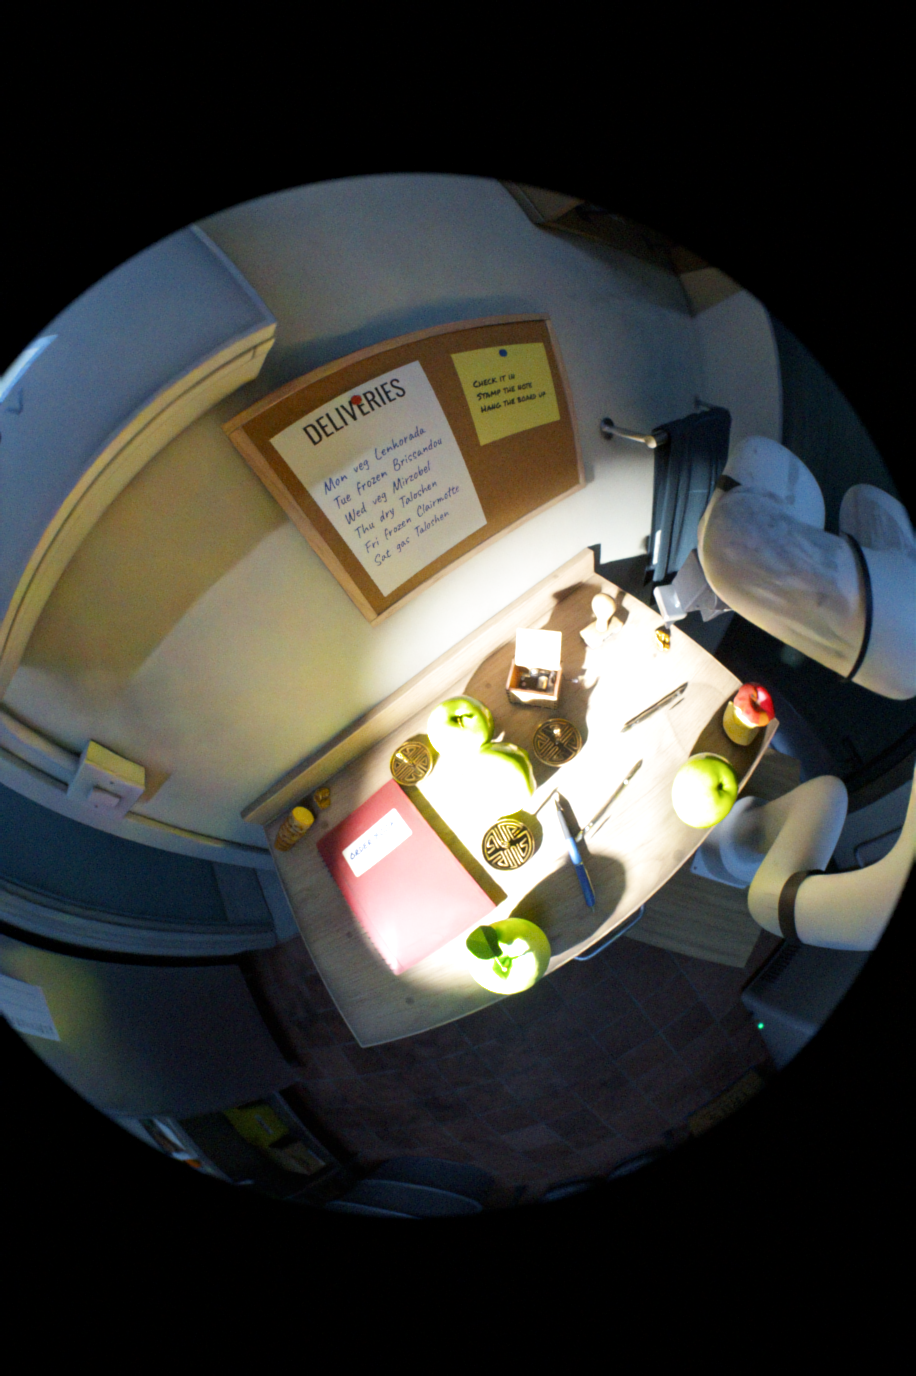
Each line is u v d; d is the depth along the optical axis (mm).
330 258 66
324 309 111
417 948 296
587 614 436
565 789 339
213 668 286
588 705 375
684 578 203
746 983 376
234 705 328
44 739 186
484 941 231
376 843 379
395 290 112
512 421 240
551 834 321
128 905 672
